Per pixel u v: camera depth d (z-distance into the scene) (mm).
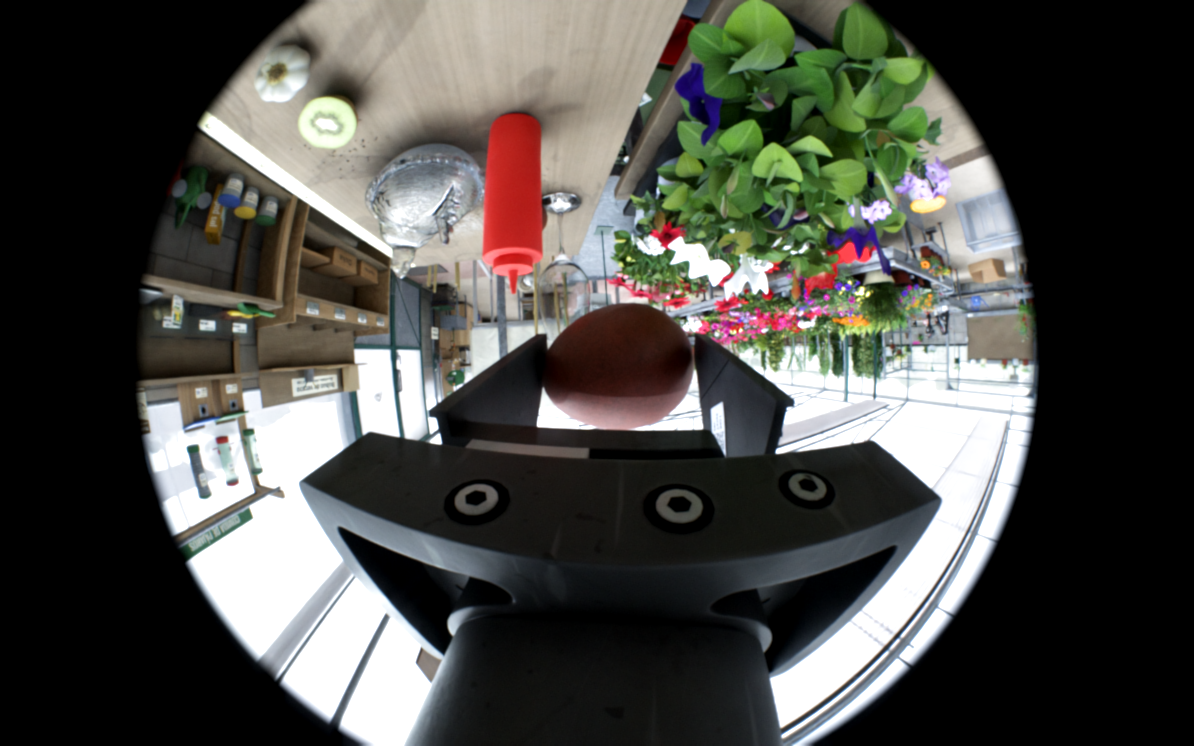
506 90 190
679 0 95
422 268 3054
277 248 853
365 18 69
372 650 906
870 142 123
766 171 169
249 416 963
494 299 5478
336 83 115
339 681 559
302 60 66
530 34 130
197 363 556
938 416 3408
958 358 2843
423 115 197
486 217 231
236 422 848
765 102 119
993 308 2006
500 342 857
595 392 101
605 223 961
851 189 142
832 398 7139
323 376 1555
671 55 447
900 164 97
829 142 149
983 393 2151
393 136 212
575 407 106
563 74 178
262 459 1006
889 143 92
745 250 286
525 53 149
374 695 599
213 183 418
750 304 2685
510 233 223
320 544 1306
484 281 4041
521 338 2341
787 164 148
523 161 226
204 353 605
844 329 3000
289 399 1183
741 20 82
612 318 111
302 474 1357
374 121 180
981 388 2430
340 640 877
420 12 85
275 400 1059
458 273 799
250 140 109
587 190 401
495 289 4631
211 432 644
